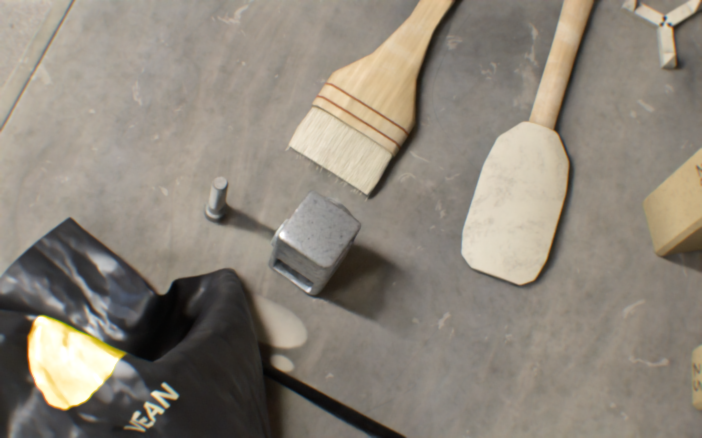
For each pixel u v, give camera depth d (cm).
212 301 87.1
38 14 188.3
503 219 92.3
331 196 92.2
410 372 89.8
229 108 92.9
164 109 92.3
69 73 92.2
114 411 79.9
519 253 91.9
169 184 91.1
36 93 91.5
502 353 90.9
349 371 89.4
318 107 92.7
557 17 97.7
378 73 93.7
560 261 93.0
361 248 91.6
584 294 92.7
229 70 93.6
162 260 89.7
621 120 96.2
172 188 91.0
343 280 90.9
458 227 92.8
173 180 91.2
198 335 82.7
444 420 89.3
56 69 92.1
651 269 93.7
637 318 92.7
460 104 95.1
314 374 89.0
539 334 91.6
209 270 89.9
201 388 80.3
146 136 91.7
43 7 188.6
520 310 91.8
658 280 93.6
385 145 92.4
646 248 94.0
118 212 90.2
